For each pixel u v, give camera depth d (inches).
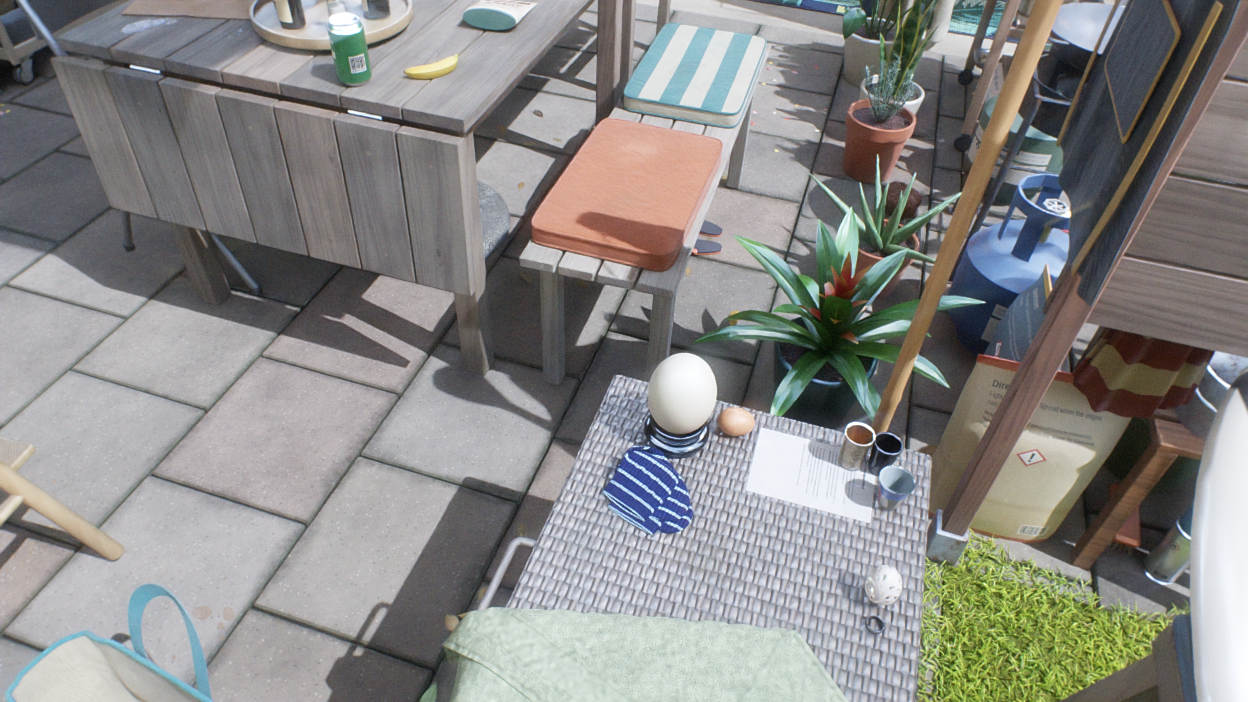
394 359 83.73
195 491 71.29
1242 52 40.69
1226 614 30.56
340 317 87.91
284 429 76.64
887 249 89.85
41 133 111.92
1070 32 86.07
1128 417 61.29
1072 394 61.52
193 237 82.44
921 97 113.32
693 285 94.13
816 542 45.20
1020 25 105.18
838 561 44.39
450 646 41.15
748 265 97.28
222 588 64.86
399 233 67.89
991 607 66.43
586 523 45.48
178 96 65.90
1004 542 70.84
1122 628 65.56
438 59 67.50
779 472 48.55
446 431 77.24
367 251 70.31
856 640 41.17
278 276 92.36
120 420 76.60
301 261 94.42
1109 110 45.12
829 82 132.47
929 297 48.14
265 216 71.43
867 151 107.66
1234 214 45.80
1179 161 44.88
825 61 138.00
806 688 39.14
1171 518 73.40
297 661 60.90
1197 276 48.73
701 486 47.61
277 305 88.89
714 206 105.84
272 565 66.48
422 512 70.69
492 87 64.40
